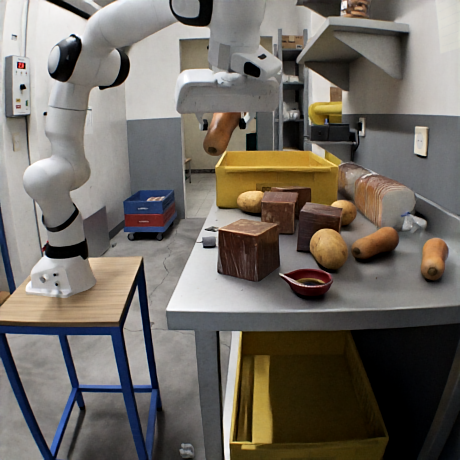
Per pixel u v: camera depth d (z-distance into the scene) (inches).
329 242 28.55
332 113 97.64
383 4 48.14
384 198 37.85
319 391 46.83
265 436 39.63
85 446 50.47
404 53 43.46
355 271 29.03
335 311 23.32
